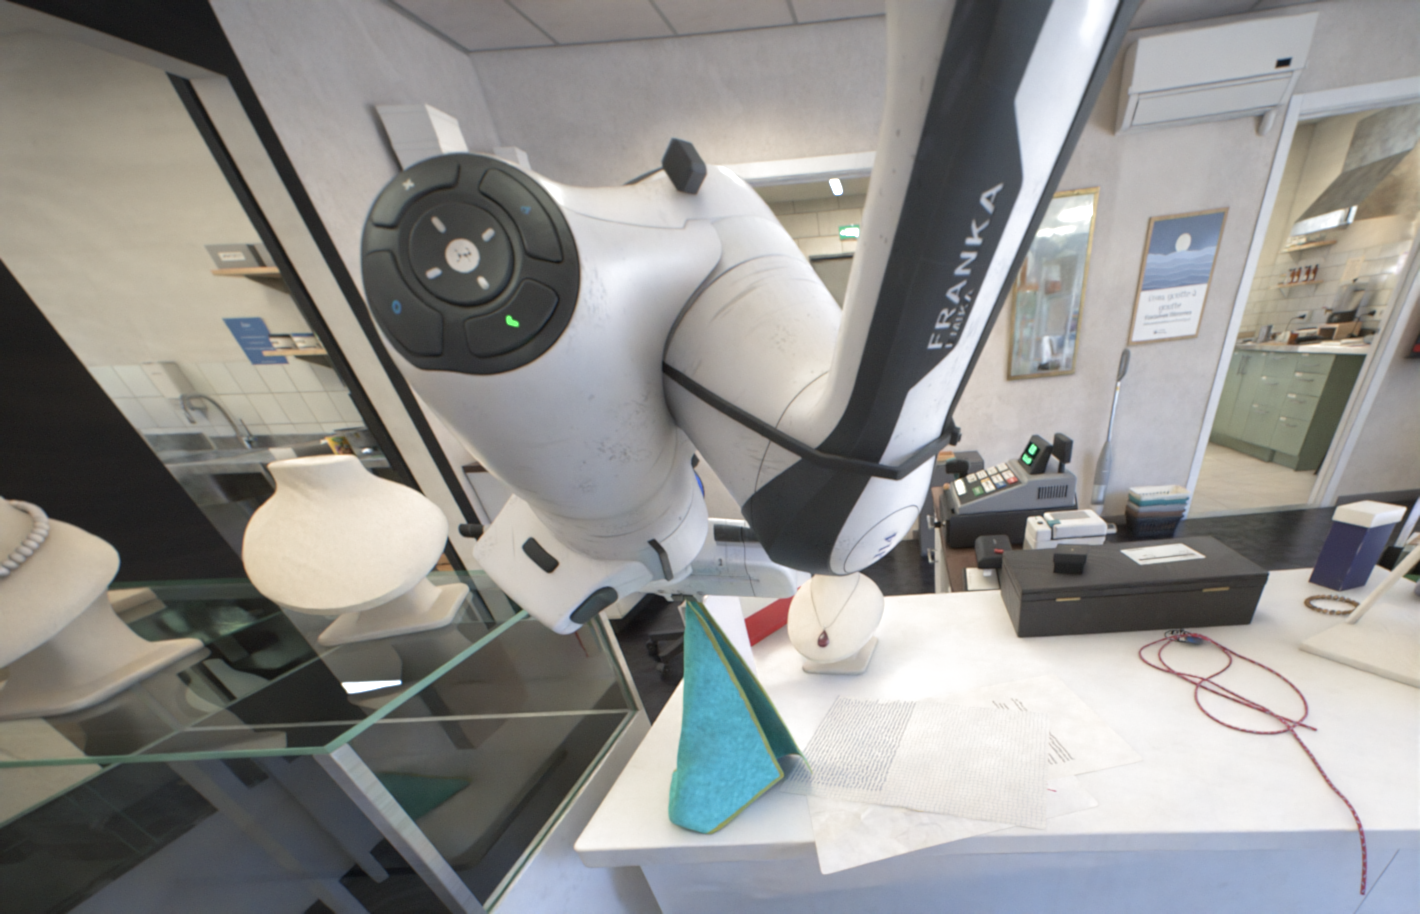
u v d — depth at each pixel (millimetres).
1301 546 3551
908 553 4043
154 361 3208
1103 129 3076
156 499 1665
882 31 2903
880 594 833
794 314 232
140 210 2926
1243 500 4461
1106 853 658
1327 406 4736
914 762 645
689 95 3039
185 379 3316
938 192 151
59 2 1554
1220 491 4726
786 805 606
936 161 148
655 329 229
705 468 4058
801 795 617
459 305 190
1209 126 3071
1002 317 3521
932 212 155
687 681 536
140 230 2969
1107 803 576
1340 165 5255
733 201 236
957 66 135
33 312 1473
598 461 232
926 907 728
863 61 2957
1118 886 692
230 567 1816
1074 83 150
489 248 185
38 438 1465
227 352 3252
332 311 2259
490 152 3080
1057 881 690
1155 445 3920
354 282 2276
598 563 316
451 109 2842
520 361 188
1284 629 857
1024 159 157
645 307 218
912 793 604
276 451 3015
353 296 2267
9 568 441
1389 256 4746
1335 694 710
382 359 2360
